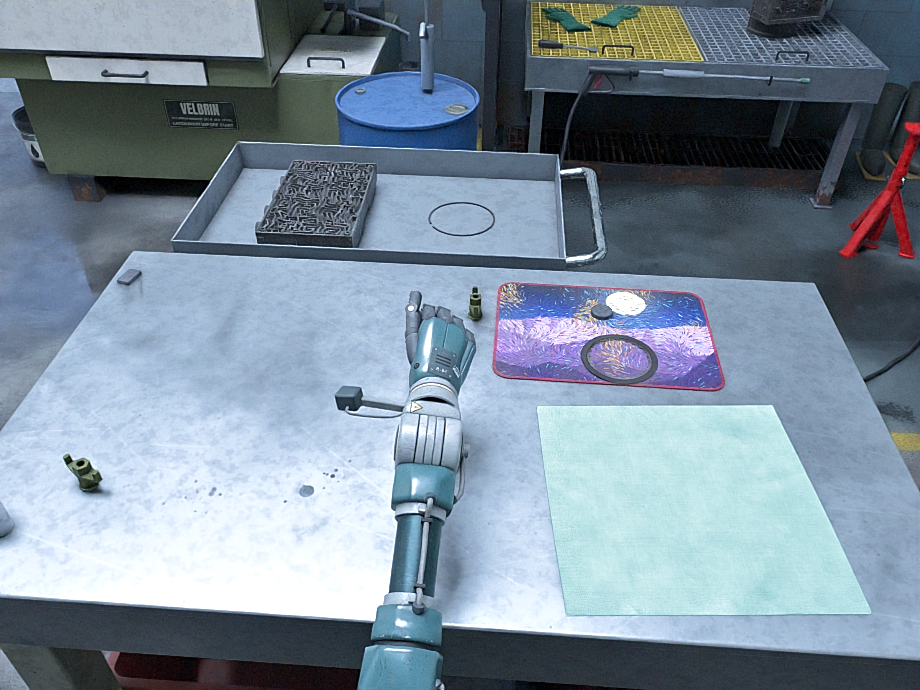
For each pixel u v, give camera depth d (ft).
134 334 4.226
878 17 12.065
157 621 3.014
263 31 9.287
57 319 9.135
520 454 3.571
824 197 11.323
